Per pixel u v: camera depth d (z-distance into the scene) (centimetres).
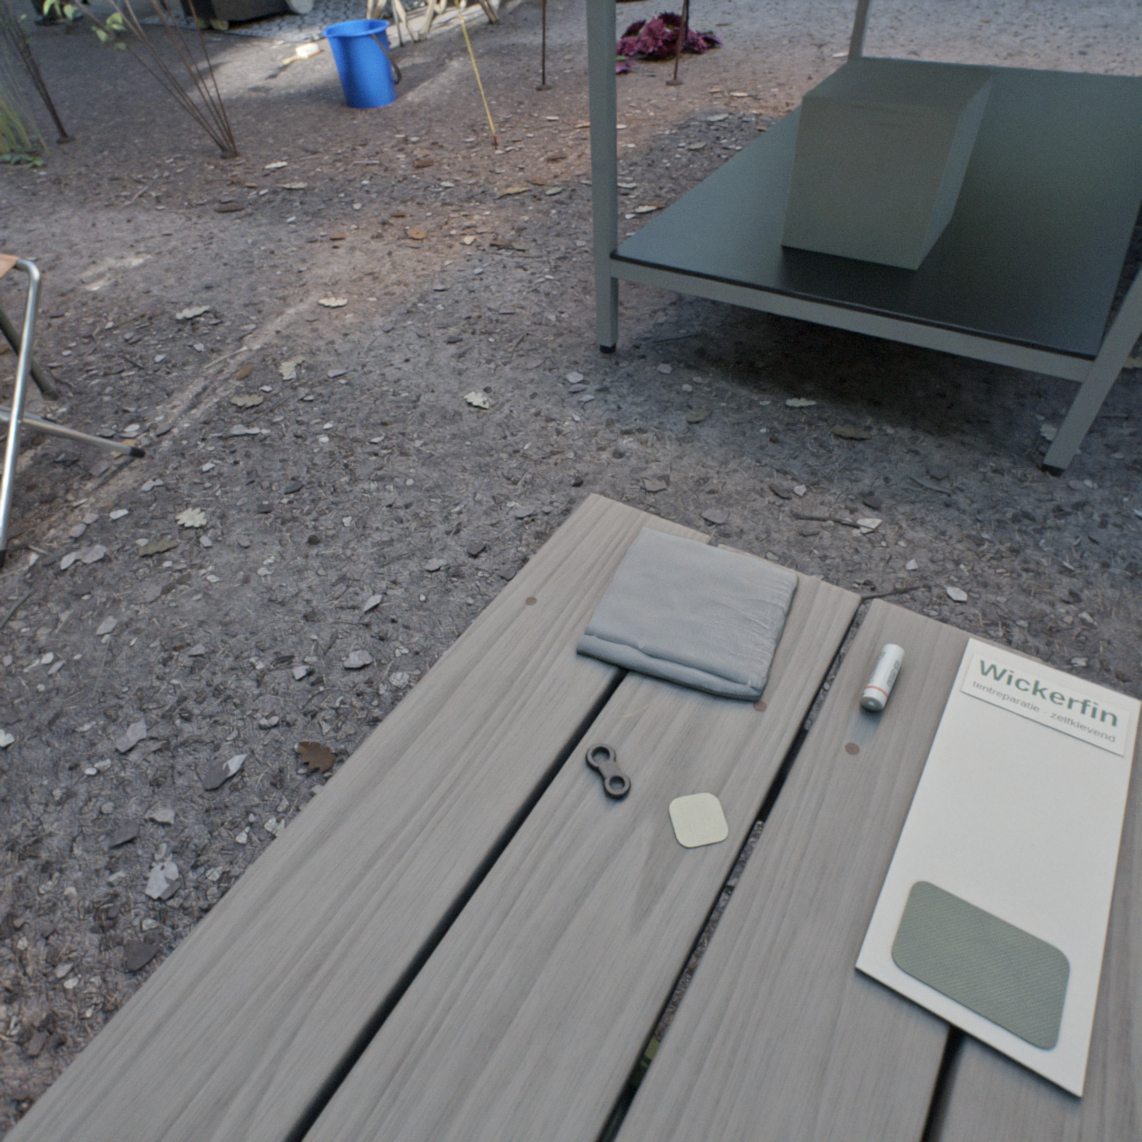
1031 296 128.1
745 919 39.2
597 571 57.0
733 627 51.6
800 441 140.9
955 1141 32.5
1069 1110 33.0
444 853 42.5
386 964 38.6
